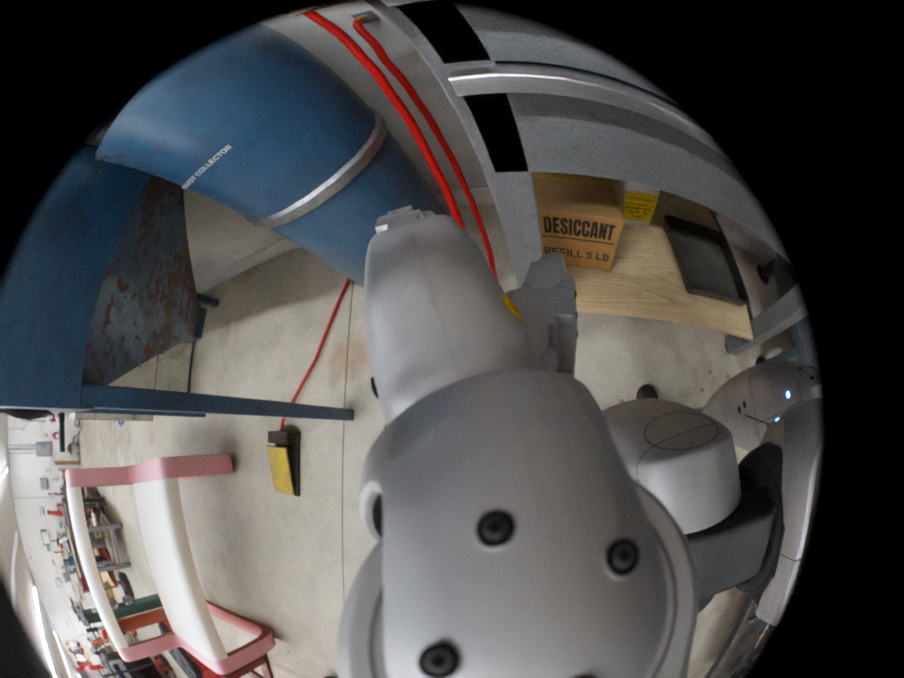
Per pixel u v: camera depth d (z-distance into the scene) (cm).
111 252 26.5
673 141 6.5
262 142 22.4
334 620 103.7
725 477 8.4
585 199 35.3
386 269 7.4
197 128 14.8
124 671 150.2
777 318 16.8
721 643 35.7
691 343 55.9
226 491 128.8
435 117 45.7
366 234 47.7
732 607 38.2
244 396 122.8
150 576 196.8
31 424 308.0
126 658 63.1
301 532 109.1
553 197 37.8
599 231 38.7
